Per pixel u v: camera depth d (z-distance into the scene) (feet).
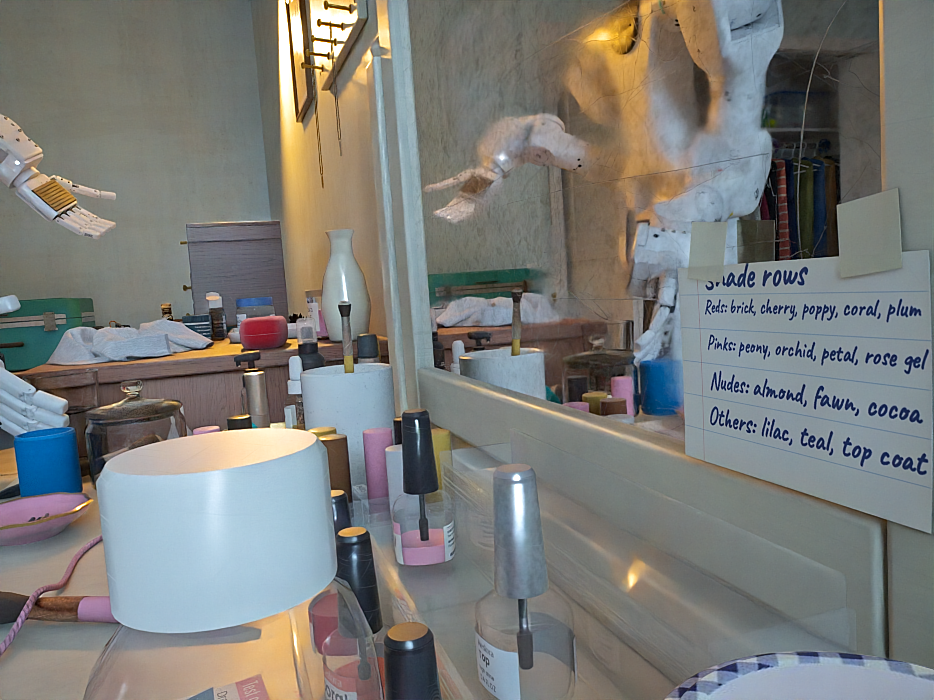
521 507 0.719
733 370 0.807
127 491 0.273
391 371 2.029
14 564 1.655
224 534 0.272
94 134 9.097
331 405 1.927
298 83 5.895
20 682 1.121
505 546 0.725
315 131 5.454
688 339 0.878
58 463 2.154
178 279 9.527
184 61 9.380
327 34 4.613
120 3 9.097
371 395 1.949
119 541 0.278
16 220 8.881
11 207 8.855
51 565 1.631
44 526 1.768
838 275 0.659
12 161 4.605
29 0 8.776
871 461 0.645
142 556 0.272
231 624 0.275
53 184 4.848
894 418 0.620
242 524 0.276
